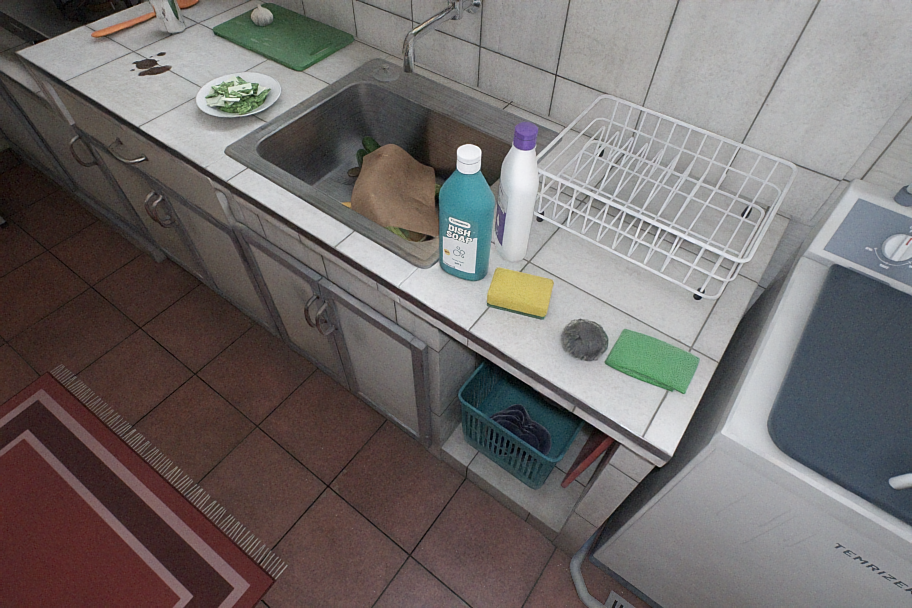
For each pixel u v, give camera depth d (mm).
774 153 952
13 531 1382
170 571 1329
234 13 1482
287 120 1169
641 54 982
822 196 950
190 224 1458
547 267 917
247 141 1120
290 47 1349
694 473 797
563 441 1464
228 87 1190
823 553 732
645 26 946
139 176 1456
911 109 800
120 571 1327
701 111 983
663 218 997
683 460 848
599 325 807
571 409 796
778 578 845
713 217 1000
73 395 1623
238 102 1170
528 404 1531
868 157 875
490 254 934
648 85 1012
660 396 767
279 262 1201
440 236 850
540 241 955
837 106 848
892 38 755
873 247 836
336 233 960
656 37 946
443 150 1266
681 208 927
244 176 1054
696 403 761
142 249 1972
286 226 1005
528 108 1216
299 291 1267
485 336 827
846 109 843
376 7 1299
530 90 1182
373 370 1314
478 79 1251
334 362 1477
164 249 1838
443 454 1474
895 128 827
